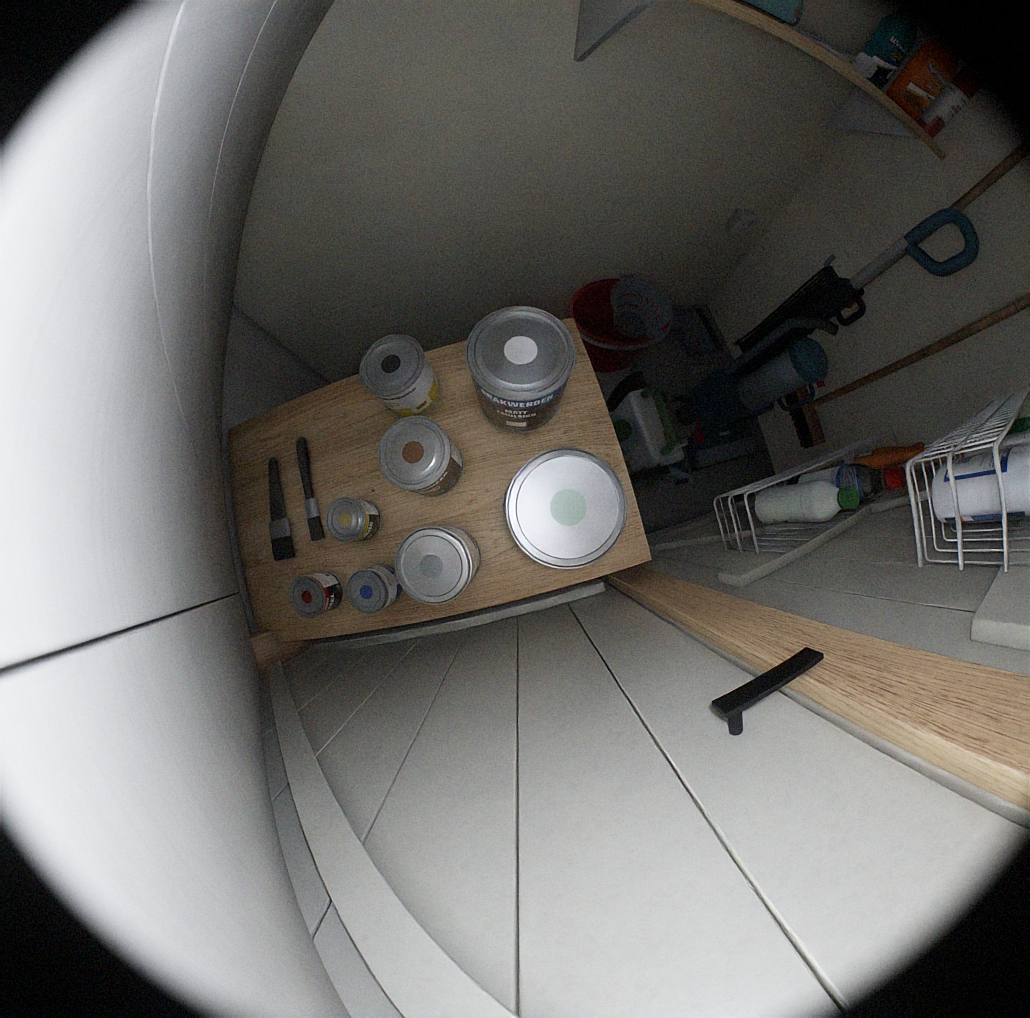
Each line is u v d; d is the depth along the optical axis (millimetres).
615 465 553
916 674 81
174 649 84
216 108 50
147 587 74
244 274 533
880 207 335
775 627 216
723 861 65
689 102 342
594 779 151
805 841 54
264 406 723
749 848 66
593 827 112
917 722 58
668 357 1218
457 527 534
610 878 77
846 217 451
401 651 512
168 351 115
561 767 170
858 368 640
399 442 438
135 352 69
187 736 61
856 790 60
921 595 146
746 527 633
